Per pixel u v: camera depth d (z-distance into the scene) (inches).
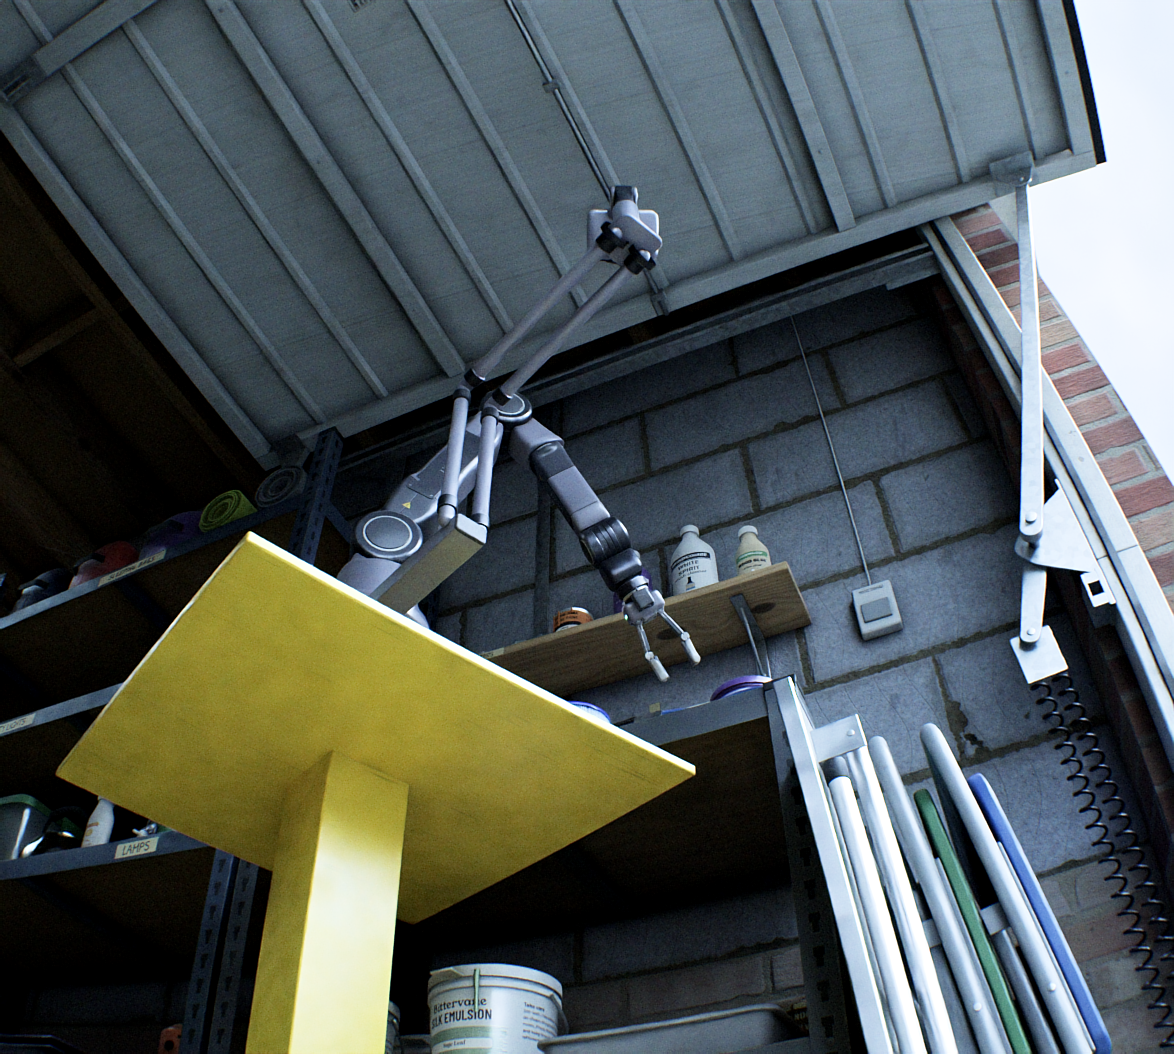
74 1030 71.28
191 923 65.74
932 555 69.77
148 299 84.91
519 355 89.95
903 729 61.55
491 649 82.40
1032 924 33.49
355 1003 34.74
